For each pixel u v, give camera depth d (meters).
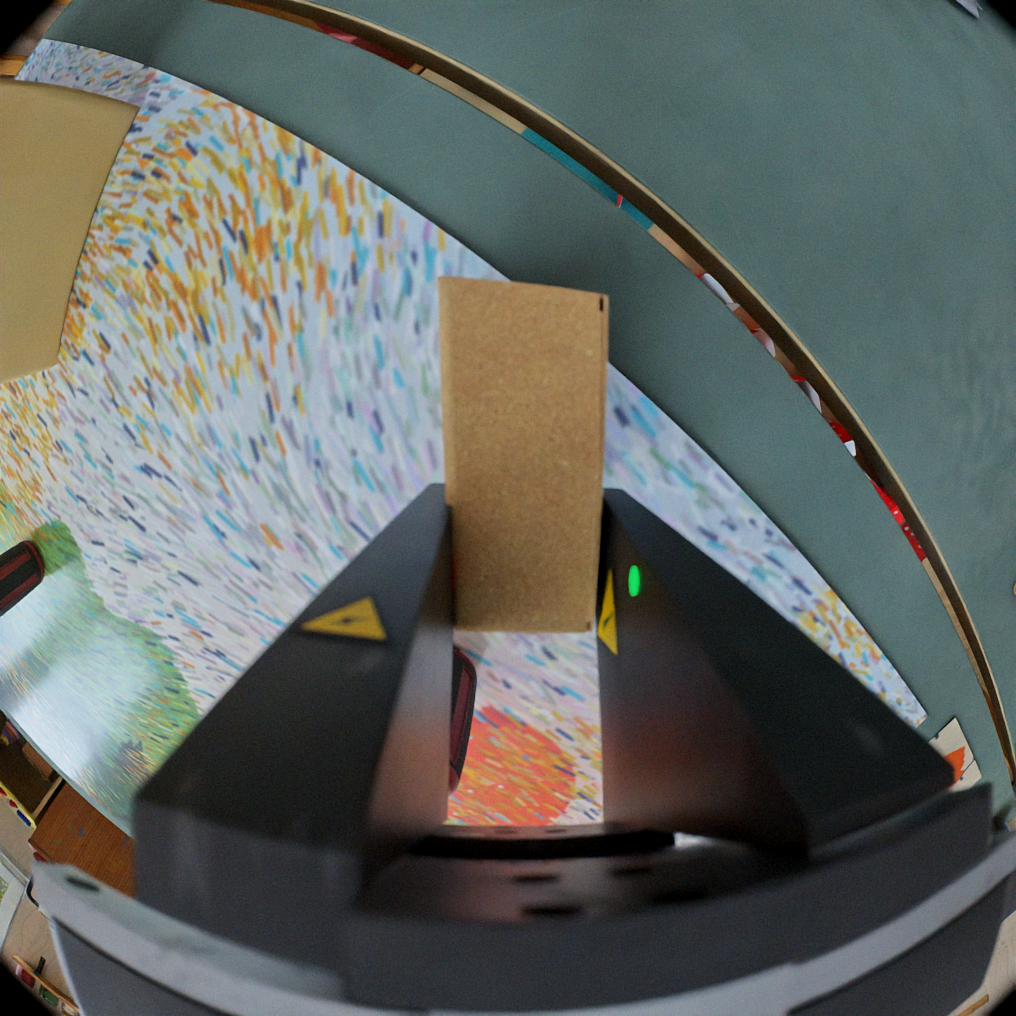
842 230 0.133
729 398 0.158
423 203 0.139
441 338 0.088
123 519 0.183
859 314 0.143
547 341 0.086
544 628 0.107
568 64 0.118
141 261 0.142
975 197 0.115
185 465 0.172
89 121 0.090
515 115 0.143
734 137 0.125
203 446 0.169
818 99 0.113
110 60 0.096
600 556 0.109
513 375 0.089
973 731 0.222
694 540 0.175
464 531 0.100
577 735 0.211
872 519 0.170
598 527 0.099
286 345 0.155
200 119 0.121
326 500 0.175
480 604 0.106
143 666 0.215
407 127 0.129
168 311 0.150
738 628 0.056
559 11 0.109
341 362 0.157
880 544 0.174
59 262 0.125
